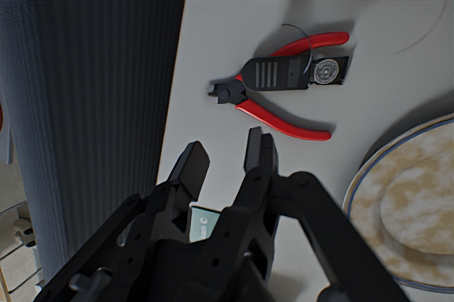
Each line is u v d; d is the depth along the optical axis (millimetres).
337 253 55
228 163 232
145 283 68
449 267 202
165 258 75
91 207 235
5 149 462
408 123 177
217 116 215
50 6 137
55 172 183
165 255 76
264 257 81
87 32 163
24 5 127
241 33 181
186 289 55
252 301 55
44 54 143
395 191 196
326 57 173
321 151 203
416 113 173
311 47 162
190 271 68
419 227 203
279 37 176
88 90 181
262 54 183
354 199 195
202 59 197
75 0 148
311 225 63
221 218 72
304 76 172
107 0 167
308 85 184
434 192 188
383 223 210
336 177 209
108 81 195
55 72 153
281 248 260
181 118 225
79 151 195
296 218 85
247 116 207
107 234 96
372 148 191
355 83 175
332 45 165
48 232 204
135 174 284
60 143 176
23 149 164
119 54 195
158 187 107
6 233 1485
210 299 51
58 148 176
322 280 263
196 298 53
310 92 186
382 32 158
